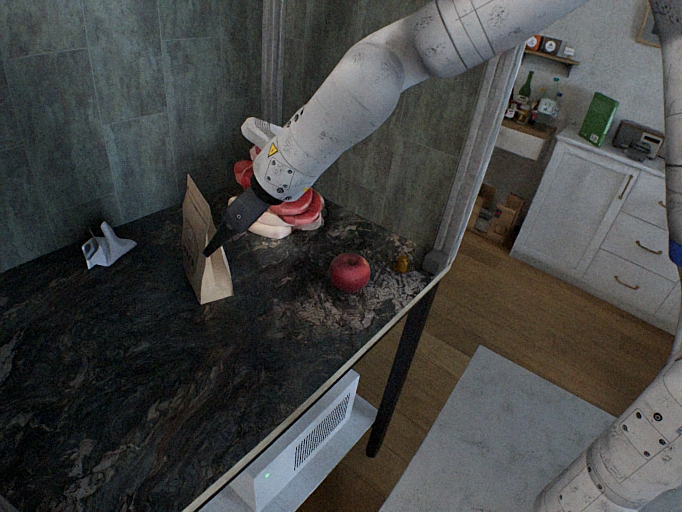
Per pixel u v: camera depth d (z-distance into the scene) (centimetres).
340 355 61.0
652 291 202.0
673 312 198.5
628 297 212.2
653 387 32.2
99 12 60.9
